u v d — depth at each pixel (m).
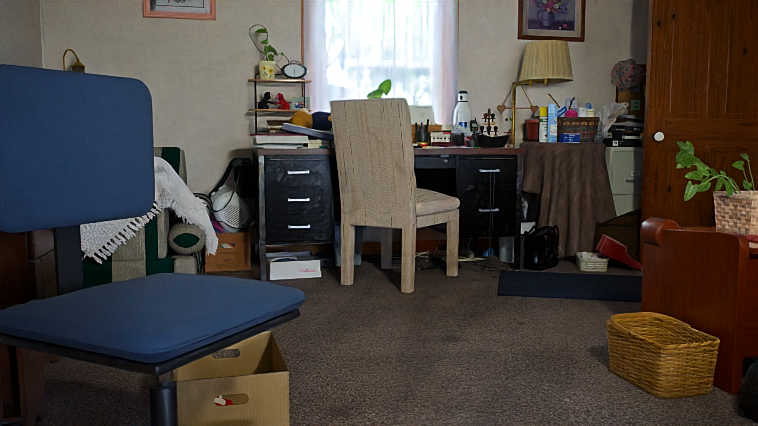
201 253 3.936
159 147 3.780
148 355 1.054
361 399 1.975
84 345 1.109
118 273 2.466
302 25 4.256
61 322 1.156
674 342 2.201
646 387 2.029
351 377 2.159
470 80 4.575
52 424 1.797
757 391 1.791
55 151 1.320
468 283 3.598
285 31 4.252
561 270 3.967
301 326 2.755
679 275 2.229
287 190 3.558
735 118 4.091
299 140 3.601
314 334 2.641
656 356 1.974
